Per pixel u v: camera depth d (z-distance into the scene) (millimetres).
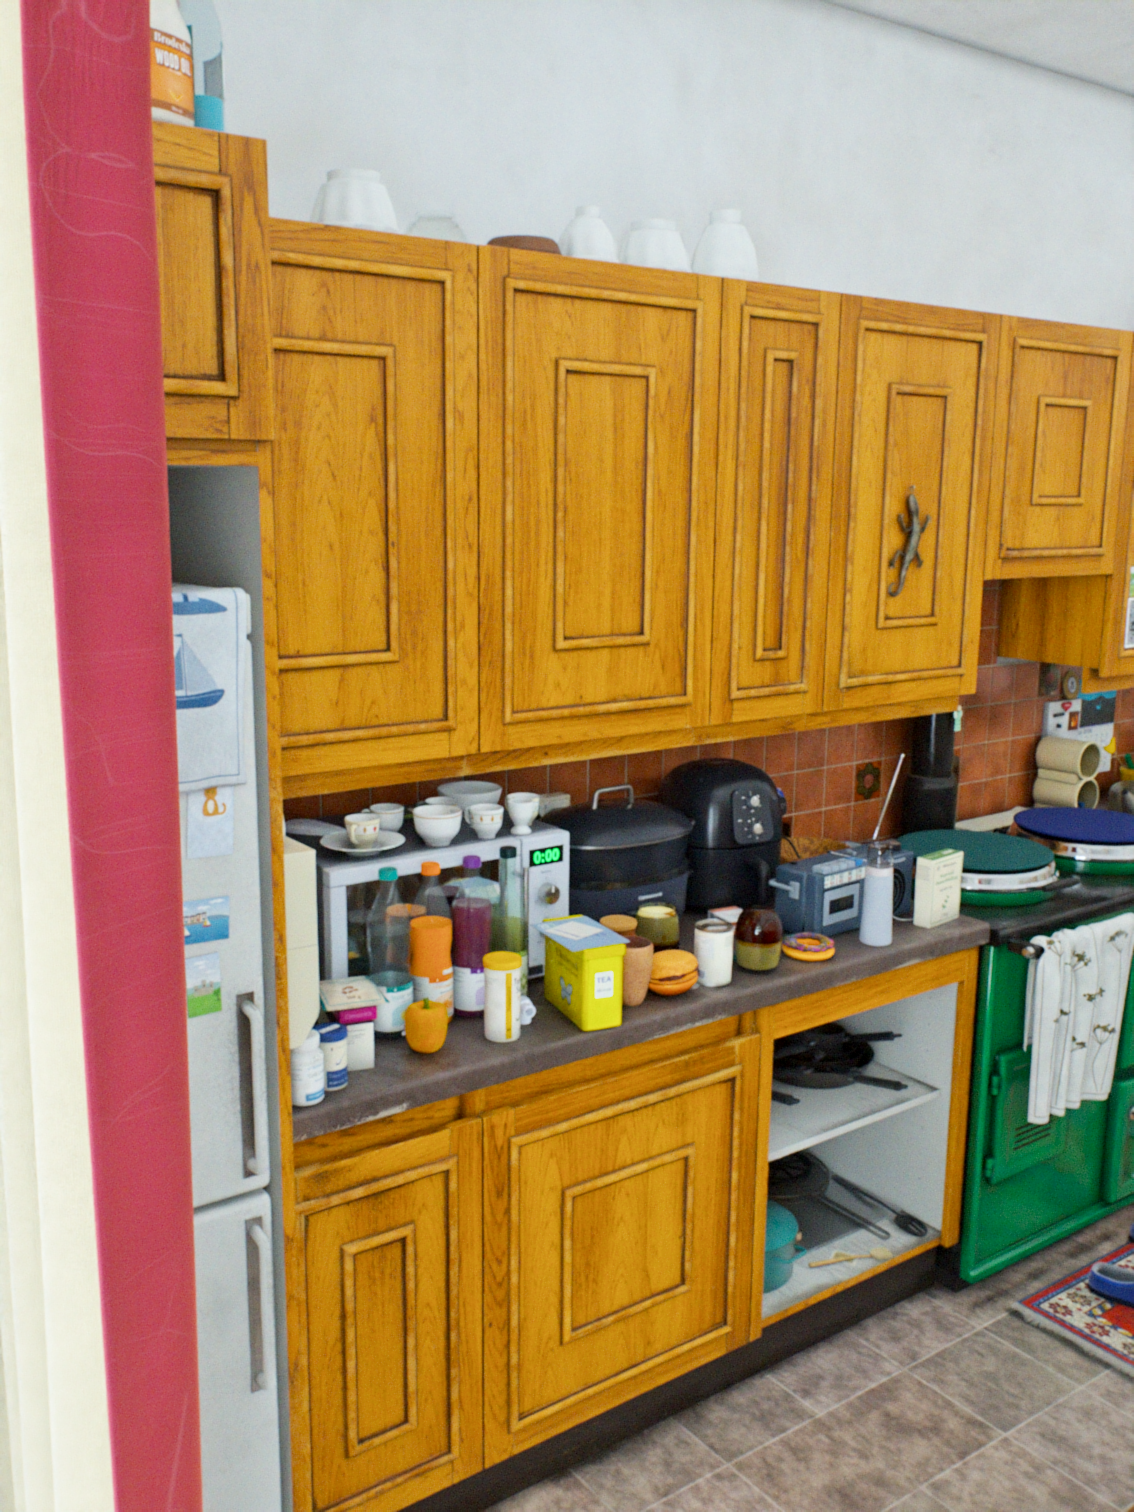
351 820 2423
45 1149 973
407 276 2268
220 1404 1918
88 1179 984
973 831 3500
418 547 2369
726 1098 2623
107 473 878
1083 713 4207
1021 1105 3144
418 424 2331
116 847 910
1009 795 4054
